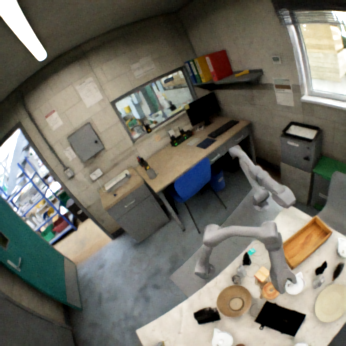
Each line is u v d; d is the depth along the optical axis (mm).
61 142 1678
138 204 1915
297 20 824
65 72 1430
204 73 1848
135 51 1709
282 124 1666
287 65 1173
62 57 1342
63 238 2932
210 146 1886
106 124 1877
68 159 1779
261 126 1972
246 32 1261
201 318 617
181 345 572
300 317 409
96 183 2048
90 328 1326
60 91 1482
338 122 1037
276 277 534
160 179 1779
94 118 1784
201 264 823
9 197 2204
